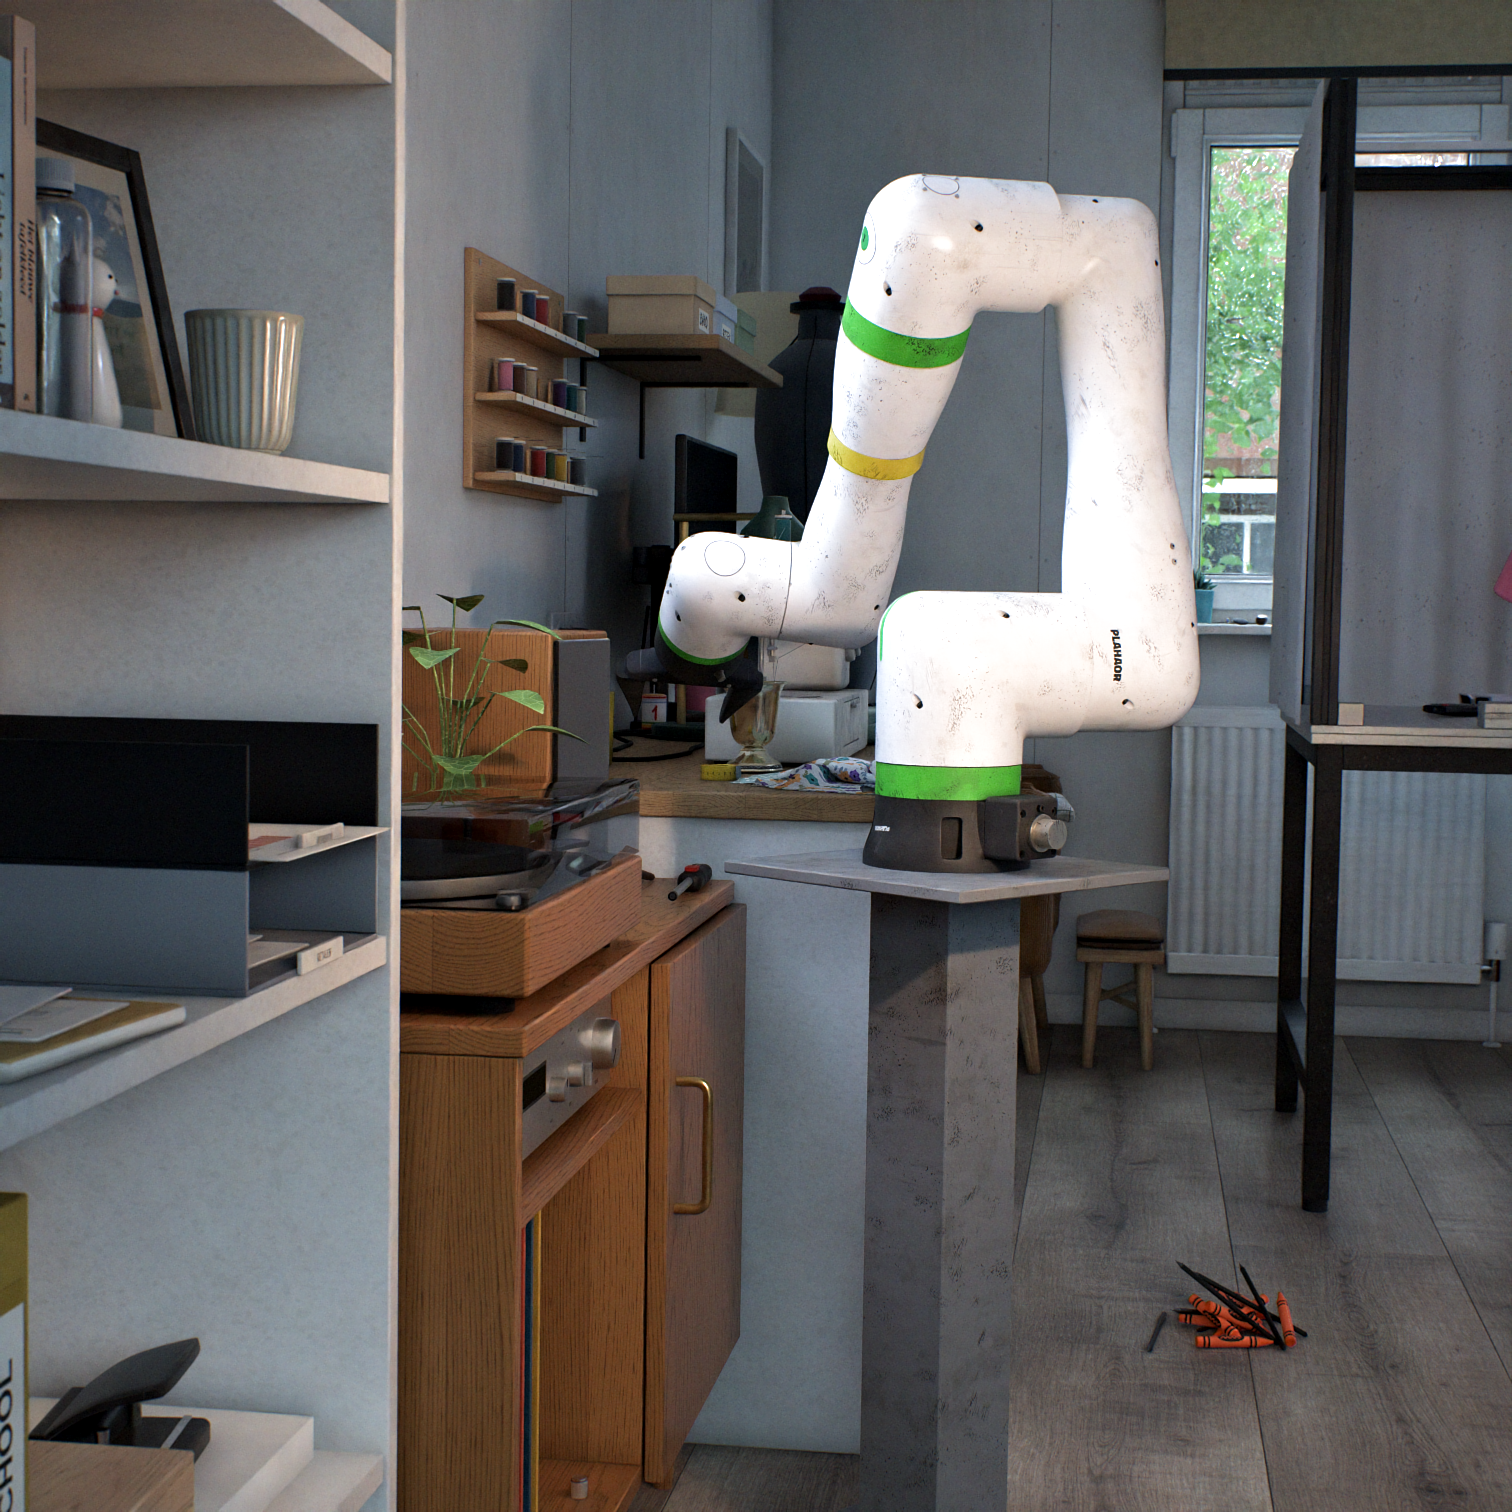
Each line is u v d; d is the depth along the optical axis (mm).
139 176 1634
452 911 1779
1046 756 5584
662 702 3950
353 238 1679
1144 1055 5067
